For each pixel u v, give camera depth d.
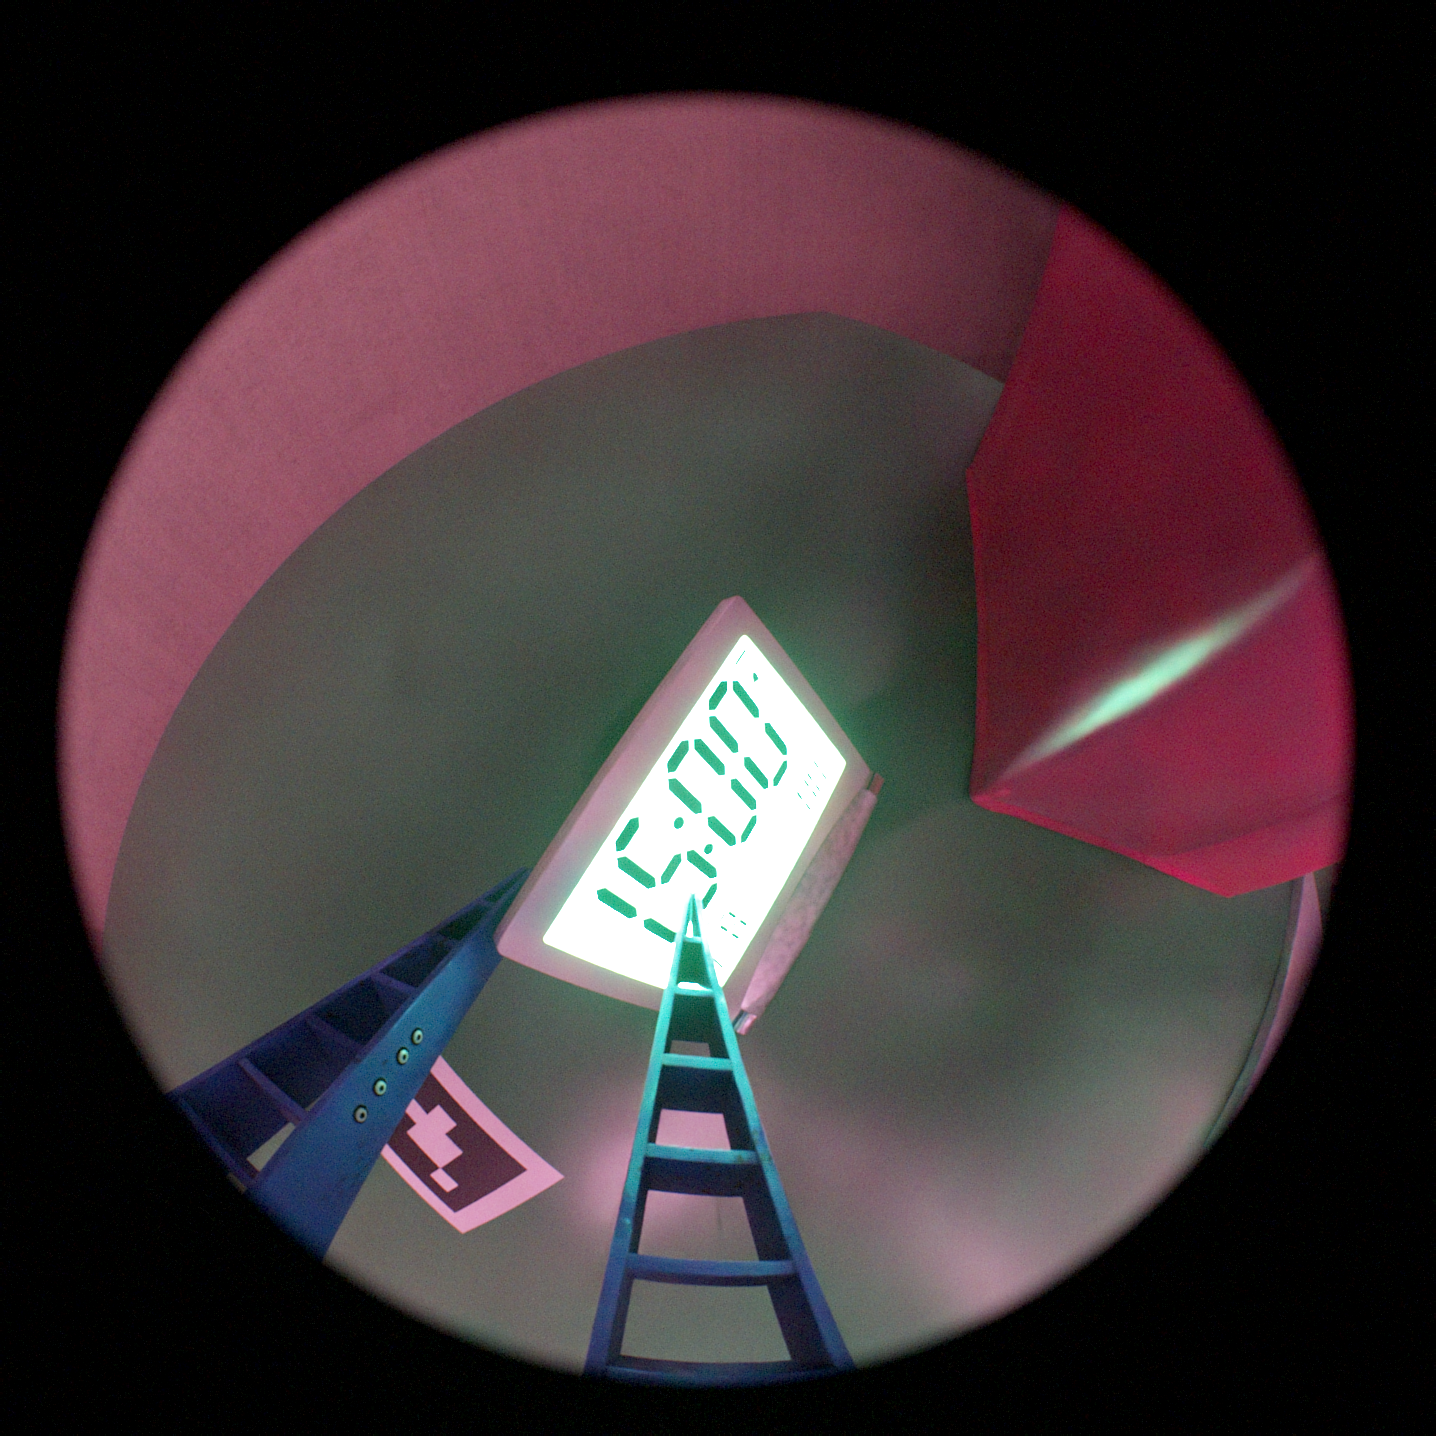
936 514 0.219
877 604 0.190
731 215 0.321
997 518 0.175
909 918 0.138
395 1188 0.082
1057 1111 0.094
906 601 0.191
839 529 0.211
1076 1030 0.109
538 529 0.218
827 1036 0.123
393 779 0.163
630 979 0.095
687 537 0.209
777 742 0.119
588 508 0.223
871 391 0.294
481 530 0.222
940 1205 0.083
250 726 0.179
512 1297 0.056
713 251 0.386
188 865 0.139
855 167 0.229
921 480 0.233
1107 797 0.101
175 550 0.181
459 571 0.209
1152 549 0.058
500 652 0.186
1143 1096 0.080
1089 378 0.074
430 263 0.191
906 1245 0.074
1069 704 0.096
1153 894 0.127
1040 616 0.121
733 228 0.350
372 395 0.294
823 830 0.135
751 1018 0.118
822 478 0.230
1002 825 0.149
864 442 0.251
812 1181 0.098
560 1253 0.078
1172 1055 0.085
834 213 0.359
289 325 0.126
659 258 0.362
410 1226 0.071
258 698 0.187
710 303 0.489
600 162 0.154
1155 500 0.053
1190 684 0.051
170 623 0.220
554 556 0.208
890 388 0.301
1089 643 0.088
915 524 0.214
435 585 0.207
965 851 0.146
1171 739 0.065
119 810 0.188
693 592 0.194
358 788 0.162
